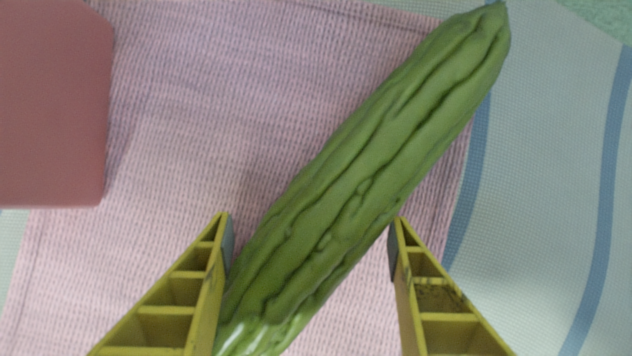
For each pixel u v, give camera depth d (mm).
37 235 189
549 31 195
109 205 189
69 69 159
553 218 191
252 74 191
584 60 194
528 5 196
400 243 153
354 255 156
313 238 149
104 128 185
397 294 153
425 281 140
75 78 163
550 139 193
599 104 193
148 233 189
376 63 191
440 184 188
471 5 196
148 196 189
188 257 148
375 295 186
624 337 189
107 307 187
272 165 189
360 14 192
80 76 166
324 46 192
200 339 127
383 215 158
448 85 156
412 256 152
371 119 155
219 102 191
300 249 149
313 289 152
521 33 195
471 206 192
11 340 187
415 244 155
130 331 129
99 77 180
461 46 158
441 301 145
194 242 151
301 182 158
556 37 195
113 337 123
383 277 187
